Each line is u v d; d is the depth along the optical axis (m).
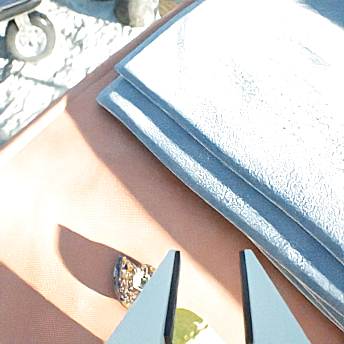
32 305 0.225
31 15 1.003
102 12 1.294
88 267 0.239
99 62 1.135
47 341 0.212
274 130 0.261
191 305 0.220
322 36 0.320
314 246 0.213
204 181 0.247
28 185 0.276
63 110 0.313
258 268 0.094
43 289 0.231
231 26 0.334
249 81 0.293
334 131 0.258
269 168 0.242
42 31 1.061
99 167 0.280
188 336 0.129
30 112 1.041
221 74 0.300
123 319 0.086
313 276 0.203
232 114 0.273
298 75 0.293
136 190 0.267
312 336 0.201
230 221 0.233
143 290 0.095
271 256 0.217
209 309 0.217
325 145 0.251
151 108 0.289
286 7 0.349
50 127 0.304
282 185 0.234
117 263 0.229
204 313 0.216
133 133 0.295
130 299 0.216
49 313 0.222
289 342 0.070
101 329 0.215
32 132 0.301
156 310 0.087
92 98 0.318
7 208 0.266
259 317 0.078
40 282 0.234
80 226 0.255
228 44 0.321
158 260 0.238
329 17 0.334
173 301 0.091
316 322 0.205
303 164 0.242
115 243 0.247
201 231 0.247
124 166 0.279
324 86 0.284
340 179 0.233
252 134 0.260
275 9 0.348
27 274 0.237
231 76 0.298
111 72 0.335
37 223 0.258
